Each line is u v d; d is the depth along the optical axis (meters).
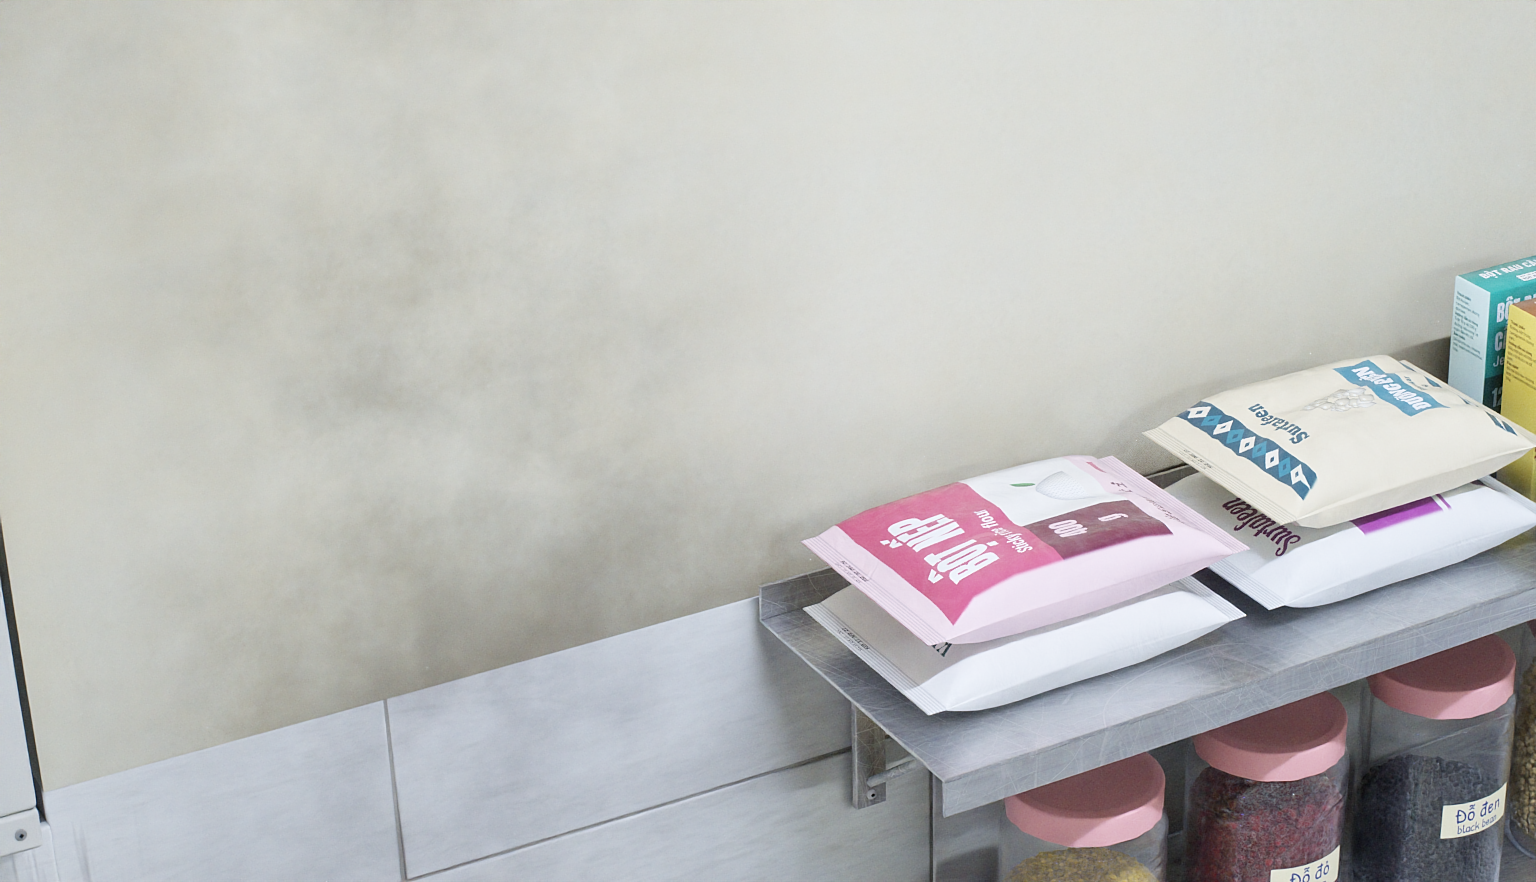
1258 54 2.172
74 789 1.929
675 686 2.128
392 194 1.888
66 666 1.895
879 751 2.213
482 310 1.948
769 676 2.164
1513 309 2.193
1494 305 2.220
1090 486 2.082
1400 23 2.226
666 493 2.066
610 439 2.029
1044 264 2.148
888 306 2.098
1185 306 2.223
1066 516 2.035
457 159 1.901
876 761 2.215
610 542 2.059
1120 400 2.226
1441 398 2.151
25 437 1.826
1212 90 2.164
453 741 2.056
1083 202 2.145
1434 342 2.358
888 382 2.121
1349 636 2.082
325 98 1.842
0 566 1.872
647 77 1.944
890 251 2.082
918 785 2.267
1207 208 2.200
